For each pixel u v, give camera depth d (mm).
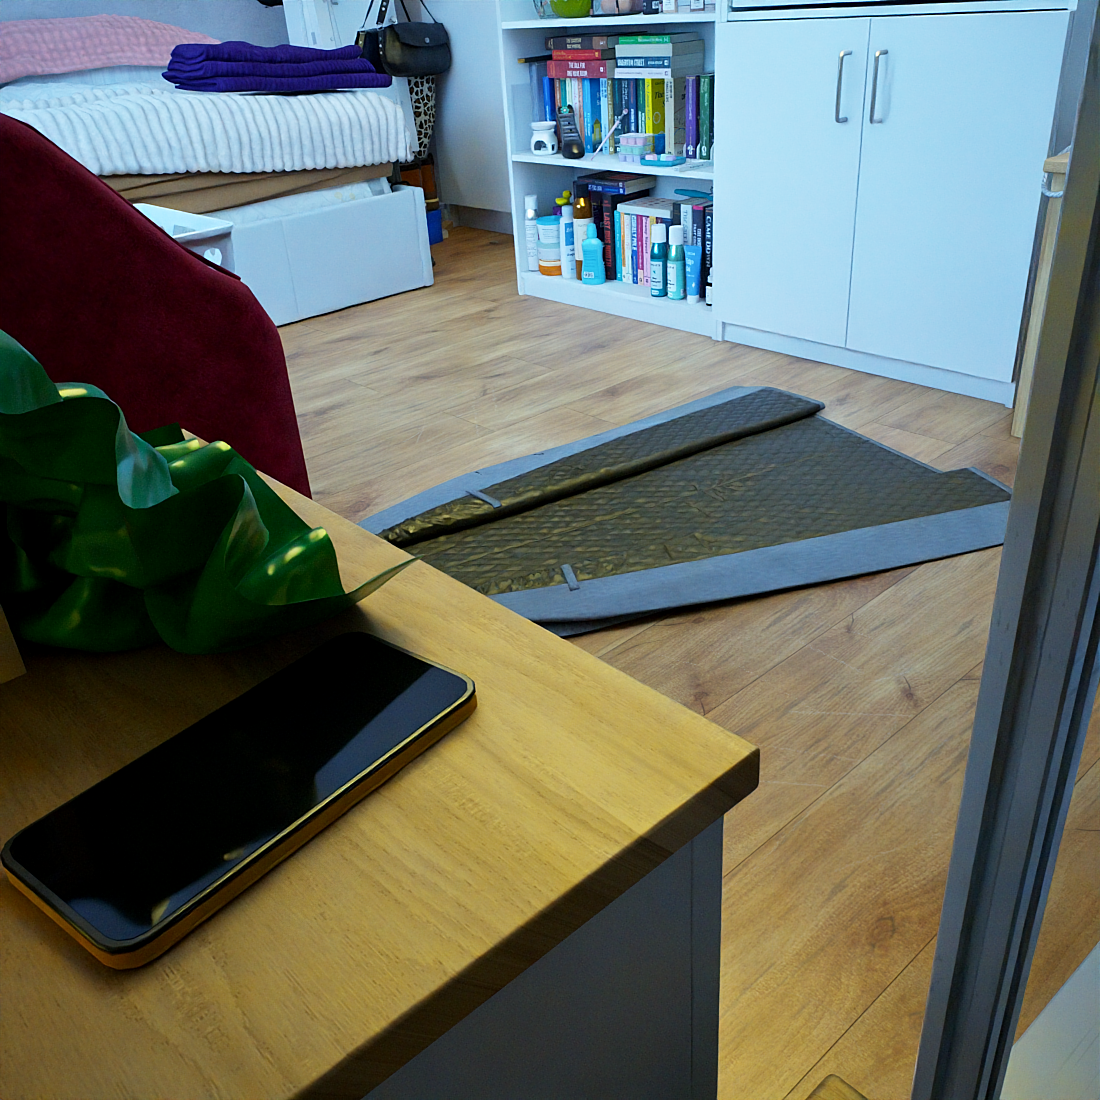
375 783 333
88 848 306
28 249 917
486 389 2498
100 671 407
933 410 2194
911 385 2330
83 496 378
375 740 343
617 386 2454
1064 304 337
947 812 1164
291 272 3058
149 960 278
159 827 312
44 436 345
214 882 292
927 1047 523
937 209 2115
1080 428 356
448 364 2685
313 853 312
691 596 1559
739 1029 943
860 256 2286
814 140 2264
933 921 1034
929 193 2115
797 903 1065
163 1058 254
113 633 404
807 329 2462
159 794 326
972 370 2188
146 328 1014
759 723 1323
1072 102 1914
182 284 1025
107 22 3149
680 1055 394
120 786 330
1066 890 1056
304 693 369
